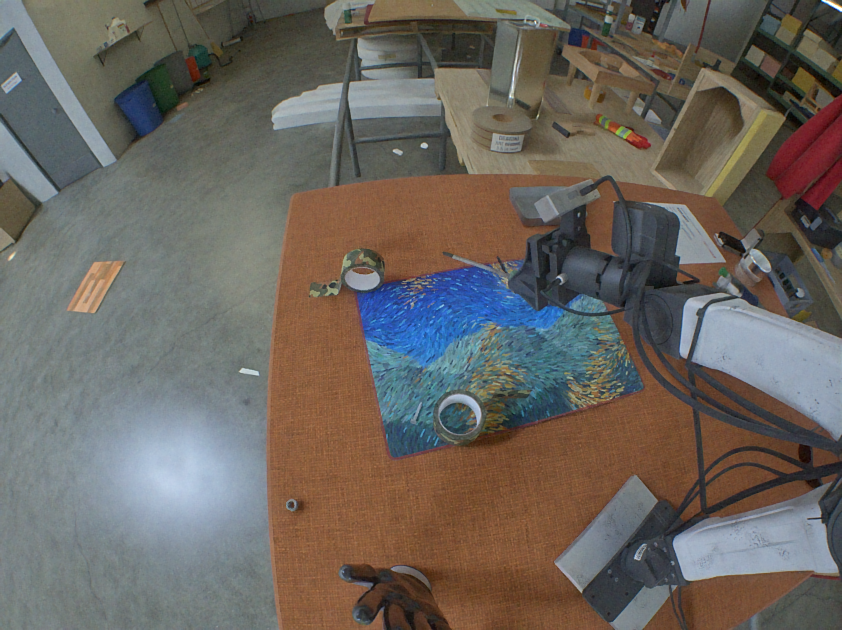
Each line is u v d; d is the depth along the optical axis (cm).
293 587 43.6
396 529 47.1
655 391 54.9
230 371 151.9
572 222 34.5
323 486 49.0
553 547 46.2
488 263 63.3
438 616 30.2
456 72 131.1
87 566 113.6
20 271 191.8
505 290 61.1
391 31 199.0
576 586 43.5
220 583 118.2
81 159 222.2
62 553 113.8
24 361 154.8
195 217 193.5
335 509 47.9
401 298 60.1
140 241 188.6
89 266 183.6
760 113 53.8
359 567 31.7
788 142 77.6
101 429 139.6
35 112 141.9
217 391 148.2
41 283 182.1
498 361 56.0
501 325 58.4
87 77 159.3
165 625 108.7
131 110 224.4
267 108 252.9
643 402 54.2
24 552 109.8
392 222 67.5
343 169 205.7
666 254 27.9
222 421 143.2
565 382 54.9
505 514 48.0
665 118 270.5
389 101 225.7
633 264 29.4
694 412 27.2
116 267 179.6
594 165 101.6
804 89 337.0
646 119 213.9
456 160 209.4
